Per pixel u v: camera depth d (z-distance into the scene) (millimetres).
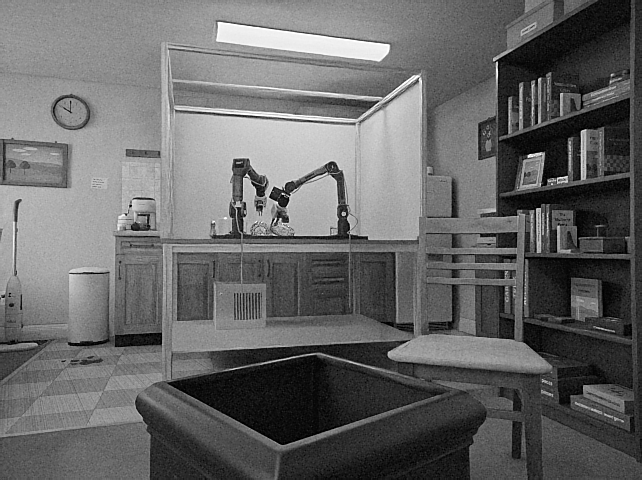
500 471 1707
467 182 4455
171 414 862
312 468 655
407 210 3121
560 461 1795
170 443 897
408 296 4399
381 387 1089
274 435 1168
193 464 823
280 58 2667
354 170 4013
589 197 2331
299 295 4146
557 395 2186
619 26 2197
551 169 2561
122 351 3635
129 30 3266
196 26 3195
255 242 2612
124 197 4321
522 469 1726
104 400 2485
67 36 3376
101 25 3201
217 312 3186
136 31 3279
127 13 3033
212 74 4065
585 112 2038
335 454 687
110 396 2549
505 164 2574
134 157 4359
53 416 2262
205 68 3931
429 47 3519
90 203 4250
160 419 884
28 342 3980
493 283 1780
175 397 897
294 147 3885
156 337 3870
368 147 3808
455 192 4642
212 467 745
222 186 3733
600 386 2094
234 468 682
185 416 833
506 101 2582
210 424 778
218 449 724
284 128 3867
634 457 1840
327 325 3368
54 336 4141
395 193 3304
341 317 3752
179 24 3169
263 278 4060
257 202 3060
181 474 870
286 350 3648
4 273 4060
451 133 4719
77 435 2032
